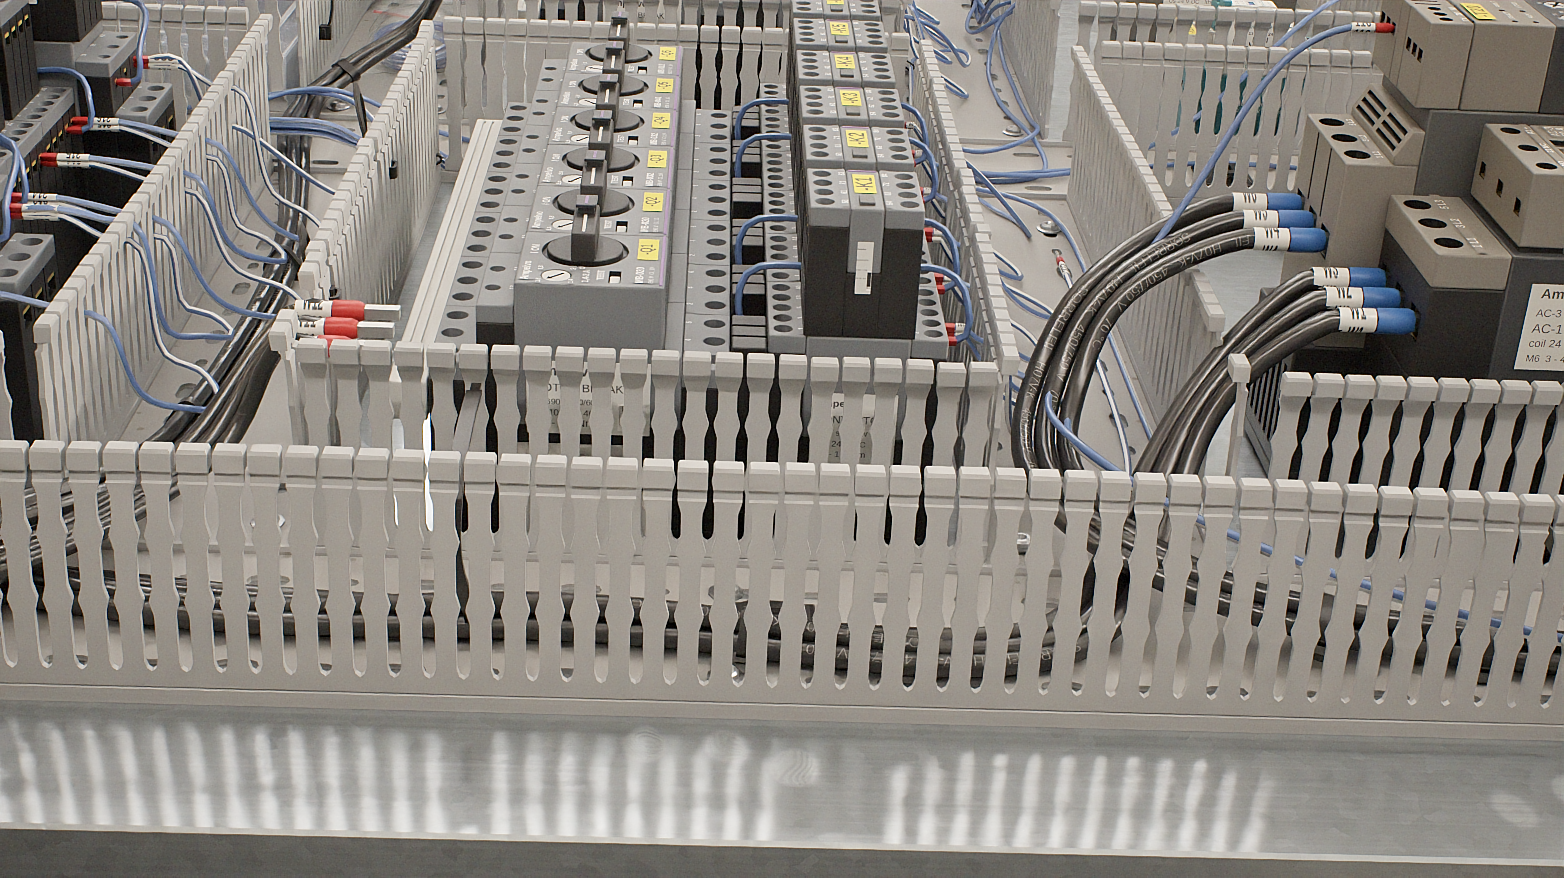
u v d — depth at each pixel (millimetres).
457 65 997
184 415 748
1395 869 583
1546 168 675
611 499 598
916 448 682
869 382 688
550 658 616
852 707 626
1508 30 698
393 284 876
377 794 586
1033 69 1154
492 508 706
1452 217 703
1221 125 1019
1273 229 738
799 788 597
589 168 733
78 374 709
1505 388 671
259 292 857
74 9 858
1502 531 604
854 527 712
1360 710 630
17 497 592
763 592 609
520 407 689
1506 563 707
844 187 676
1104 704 627
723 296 739
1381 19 749
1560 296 680
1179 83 1091
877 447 682
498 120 924
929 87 944
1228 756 621
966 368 765
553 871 577
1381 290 707
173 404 740
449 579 606
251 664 617
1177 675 655
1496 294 680
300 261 903
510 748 608
